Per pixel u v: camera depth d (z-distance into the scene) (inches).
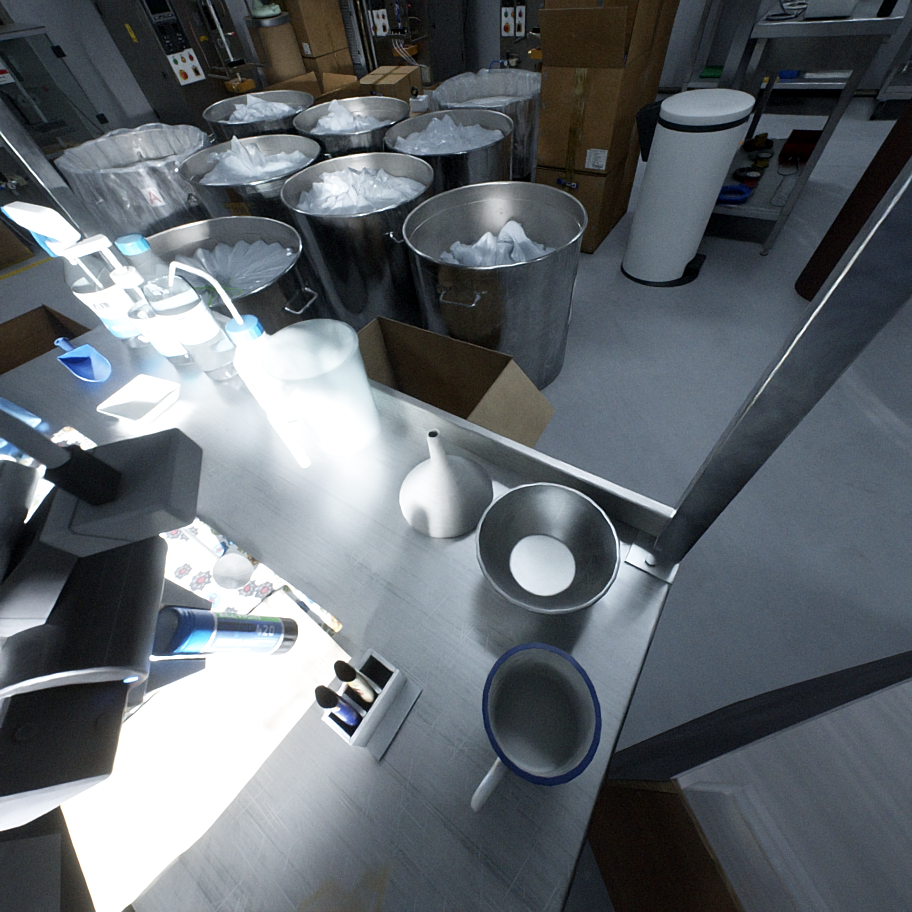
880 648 43.70
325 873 12.92
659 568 17.53
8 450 25.00
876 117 128.08
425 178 75.67
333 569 18.78
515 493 17.93
